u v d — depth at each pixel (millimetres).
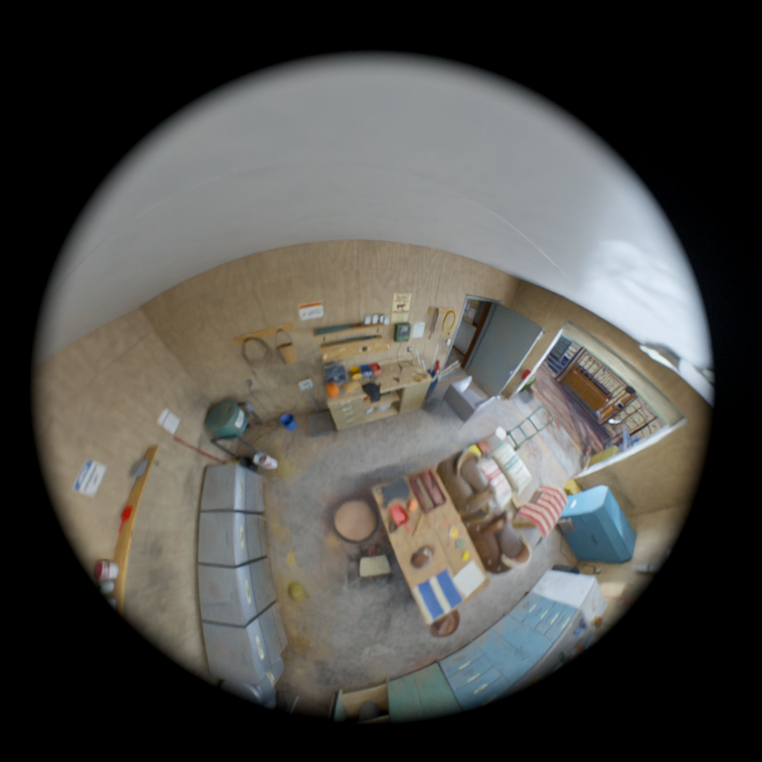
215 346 1418
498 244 545
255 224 352
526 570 815
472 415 2298
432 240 973
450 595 569
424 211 380
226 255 657
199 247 318
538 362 2274
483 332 3039
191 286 843
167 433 932
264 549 1156
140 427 607
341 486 2054
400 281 1721
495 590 760
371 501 1910
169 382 1077
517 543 707
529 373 2521
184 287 803
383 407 2814
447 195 227
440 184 182
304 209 341
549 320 1808
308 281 1404
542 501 1034
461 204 257
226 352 1545
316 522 1641
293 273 1280
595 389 2476
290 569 1105
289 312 1576
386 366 2639
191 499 939
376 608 824
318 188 217
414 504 1179
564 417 2735
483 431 2686
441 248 1351
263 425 2714
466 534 965
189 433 1279
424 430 2761
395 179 190
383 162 130
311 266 1295
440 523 1074
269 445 2429
